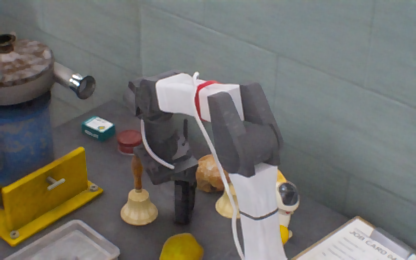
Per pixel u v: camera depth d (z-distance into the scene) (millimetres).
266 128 1098
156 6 1805
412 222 1522
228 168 1093
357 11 1407
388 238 1458
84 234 1463
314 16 1485
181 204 1489
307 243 1471
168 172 1375
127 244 1456
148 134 1338
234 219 1152
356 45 1442
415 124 1419
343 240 1473
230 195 1150
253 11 1594
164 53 1857
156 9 1810
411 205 1506
